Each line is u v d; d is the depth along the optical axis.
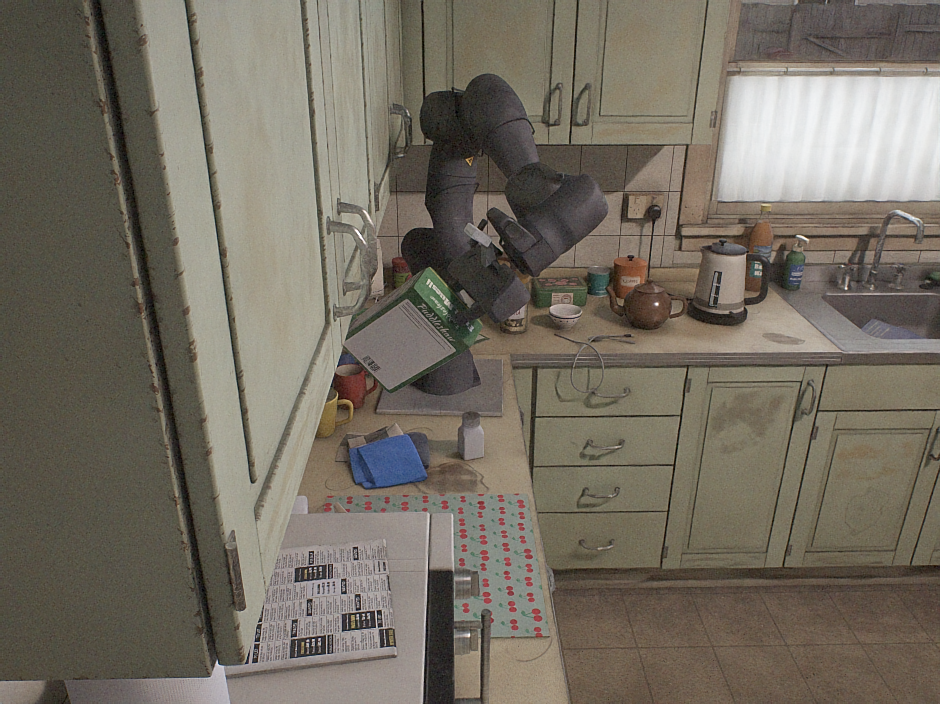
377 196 1.274
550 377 2.174
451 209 1.709
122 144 0.339
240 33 0.469
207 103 0.404
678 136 2.180
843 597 2.536
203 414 0.391
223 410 0.422
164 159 0.339
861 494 2.374
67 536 0.412
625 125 2.163
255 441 0.498
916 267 2.688
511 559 1.338
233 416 0.441
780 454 2.305
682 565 2.469
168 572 0.424
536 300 2.445
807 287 2.645
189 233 0.369
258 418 0.506
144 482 0.399
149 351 0.369
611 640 2.360
